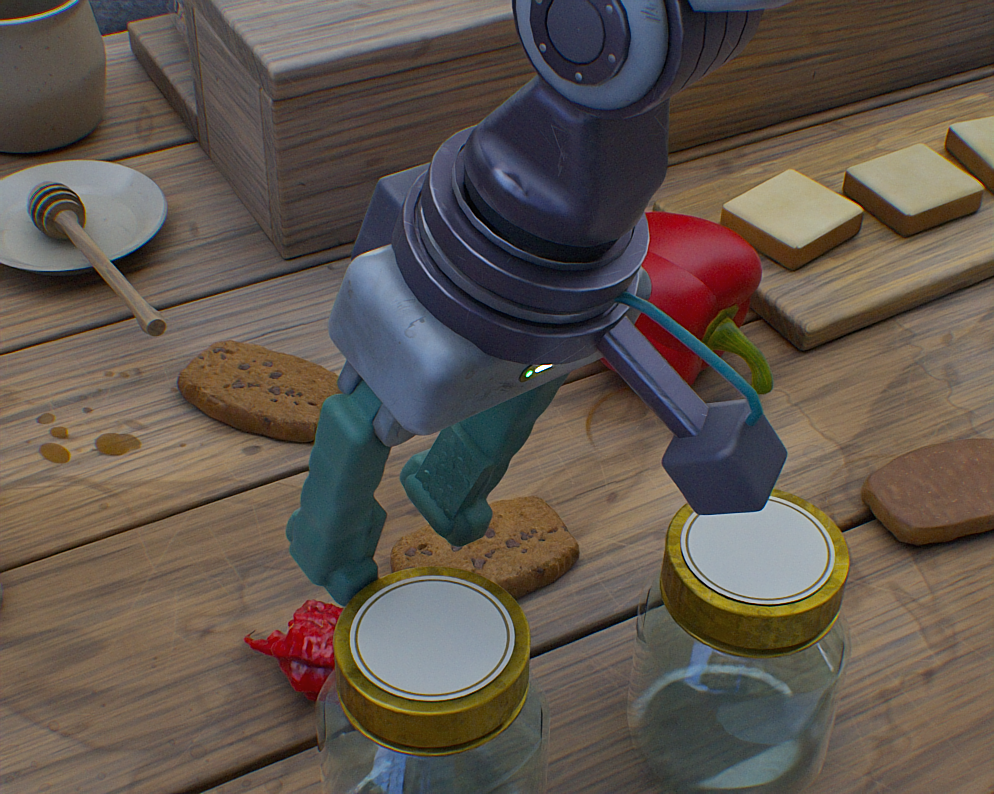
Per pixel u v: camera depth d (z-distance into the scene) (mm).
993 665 643
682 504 704
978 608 666
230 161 858
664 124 418
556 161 401
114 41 989
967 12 968
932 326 806
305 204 810
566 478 714
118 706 611
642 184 420
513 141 406
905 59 966
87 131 898
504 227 418
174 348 771
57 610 645
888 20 938
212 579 661
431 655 503
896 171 850
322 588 659
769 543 545
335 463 473
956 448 716
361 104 790
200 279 813
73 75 866
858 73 953
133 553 670
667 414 446
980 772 604
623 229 422
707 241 725
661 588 554
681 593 535
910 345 794
